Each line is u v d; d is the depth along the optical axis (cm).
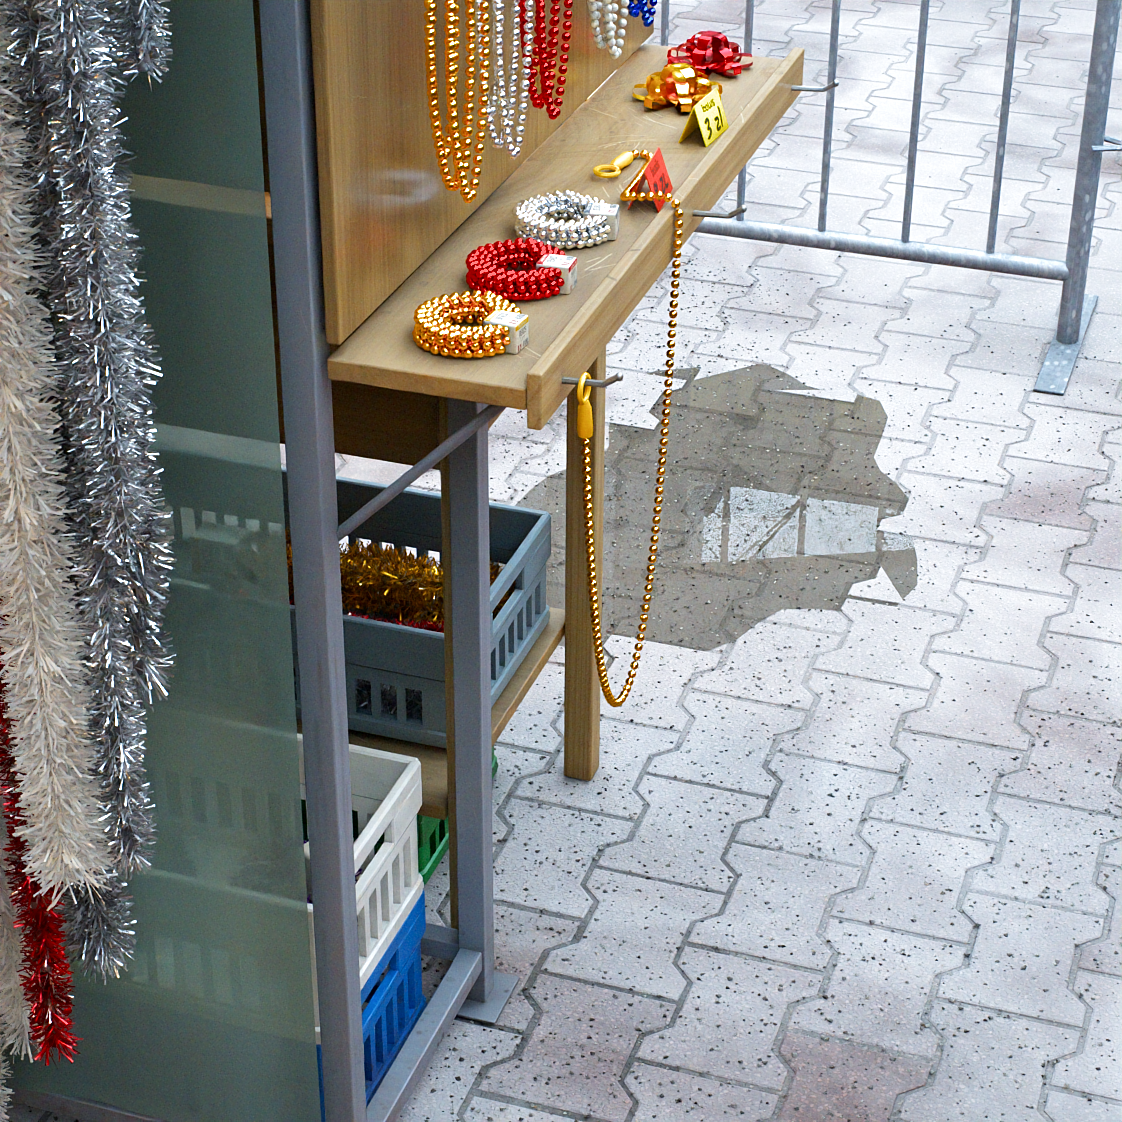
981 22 558.4
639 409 378.5
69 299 154.9
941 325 407.8
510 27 203.1
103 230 157.7
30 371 159.7
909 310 413.1
